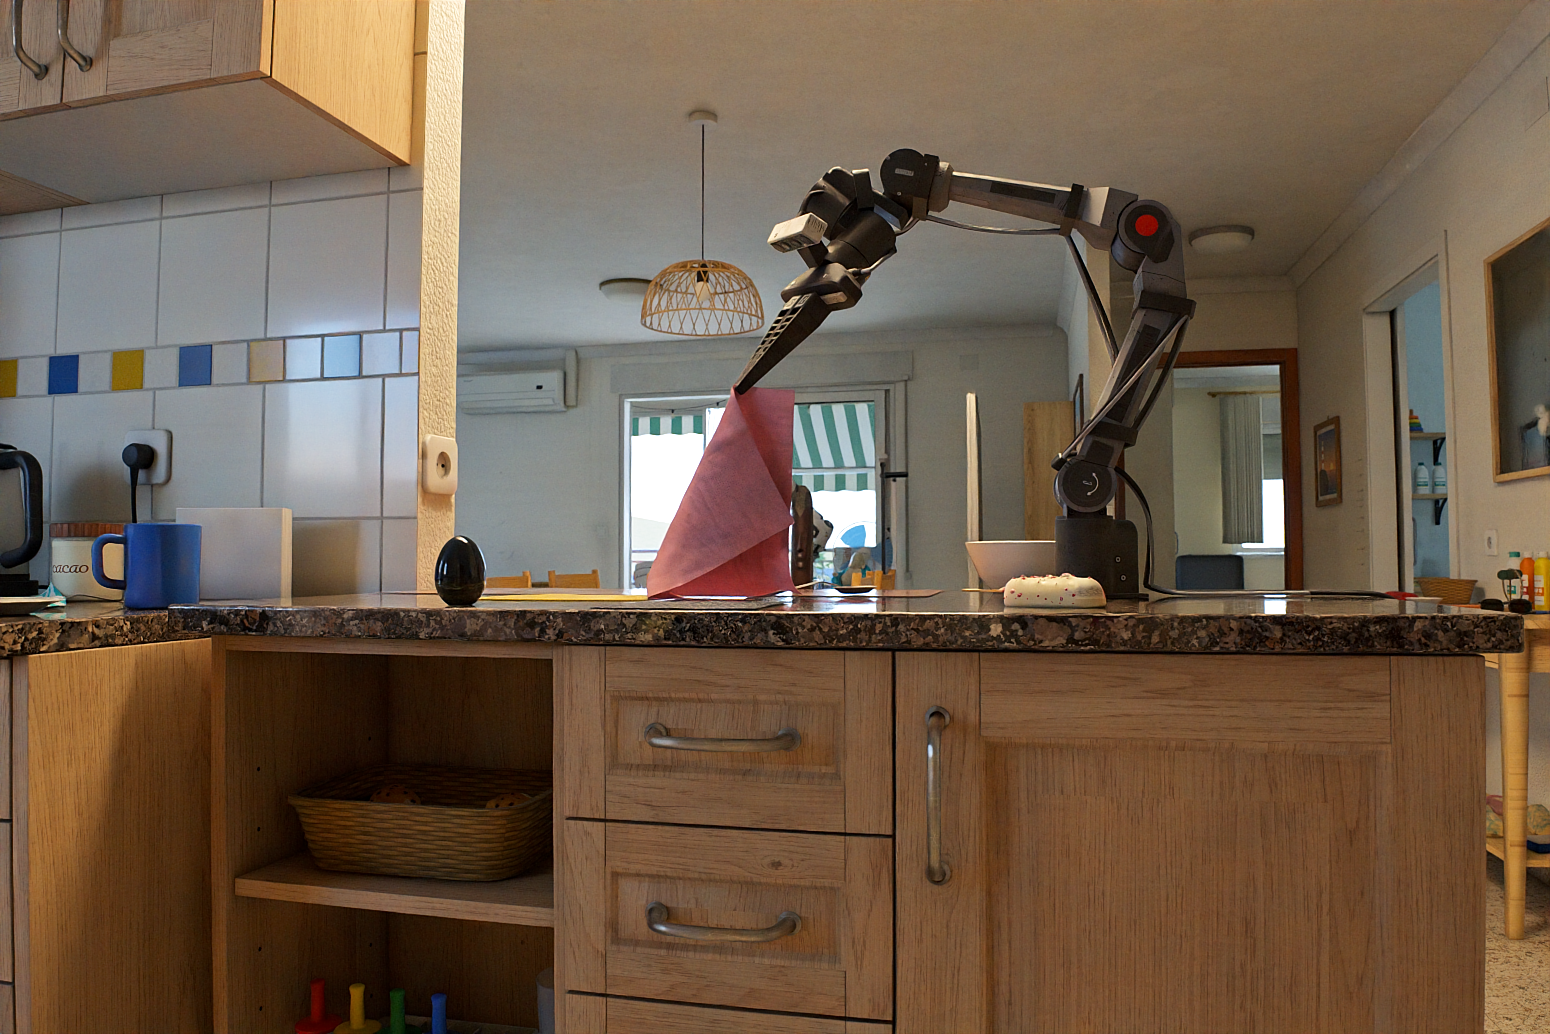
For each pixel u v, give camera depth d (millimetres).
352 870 1092
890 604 1024
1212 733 839
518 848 1079
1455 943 791
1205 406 9188
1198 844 839
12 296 1679
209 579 1426
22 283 1675
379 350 1517
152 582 1125
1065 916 859
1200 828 839
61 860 934
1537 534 3047
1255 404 8983
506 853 1069
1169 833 844
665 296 6285
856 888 897
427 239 1523
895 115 3694
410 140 1516
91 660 975
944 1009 877
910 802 890
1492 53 3116
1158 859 845
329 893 1046
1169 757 853
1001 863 879
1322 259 5234
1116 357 1223
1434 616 788
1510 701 2566
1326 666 822
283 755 1153
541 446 7858
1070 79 3398
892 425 7295
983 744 880
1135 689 854
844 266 1194
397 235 1518
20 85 1291
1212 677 841
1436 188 3756
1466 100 3401
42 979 908
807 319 1181
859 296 1158
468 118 3689
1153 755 856
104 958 976
